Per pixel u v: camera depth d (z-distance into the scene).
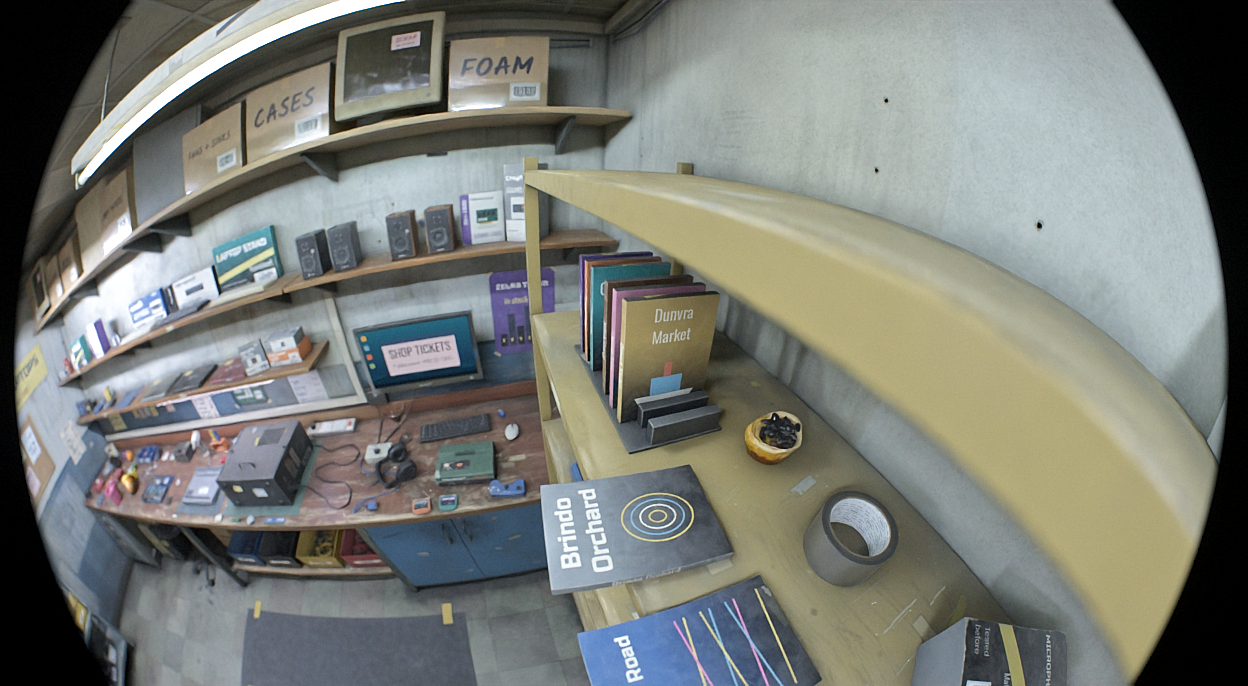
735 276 0.107
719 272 0.115
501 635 1.328
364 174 1.043
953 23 0.145
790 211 0.126
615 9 0.934
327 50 0.663
